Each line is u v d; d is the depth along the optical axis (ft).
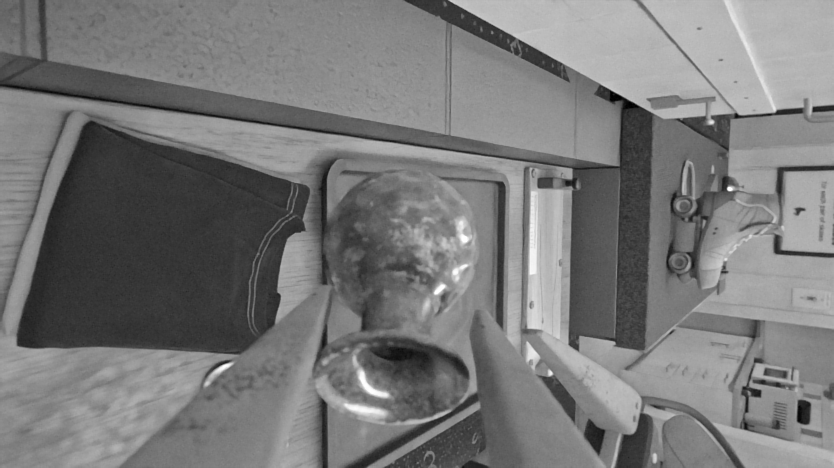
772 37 1.827
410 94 1.785
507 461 0.345
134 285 1.255
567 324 3.815
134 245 1.291
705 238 3.895
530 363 3.207
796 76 2.388
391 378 0.548
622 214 3.689
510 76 2.351
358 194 0.592
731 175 6.551
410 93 1.785
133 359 1.370
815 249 6.023
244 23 1.263
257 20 1.292
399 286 0.545
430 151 2.379
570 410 11.835
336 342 0.464
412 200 0.570
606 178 3.749
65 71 1.028
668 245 4.040
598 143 3.327
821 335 18.420
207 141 1.510
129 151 1.239
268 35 1.319
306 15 1.413
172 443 0.282
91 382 1.292
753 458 9.871
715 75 2.275
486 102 2.193
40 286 1.115
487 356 0.459
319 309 0.483
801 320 6.160
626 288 3.693
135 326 1.262
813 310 6.085
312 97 1.442
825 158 5.956
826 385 18.391
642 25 1.712
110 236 1.236
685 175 4.306
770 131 6.274
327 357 0.469
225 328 1.485
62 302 1.133
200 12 1.173
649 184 3.567
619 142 3.676
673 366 14.940
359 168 1.914
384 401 0.546
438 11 1.885
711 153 5.479
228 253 1.516
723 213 3.865
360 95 1.592
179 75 1.141
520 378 0.419
